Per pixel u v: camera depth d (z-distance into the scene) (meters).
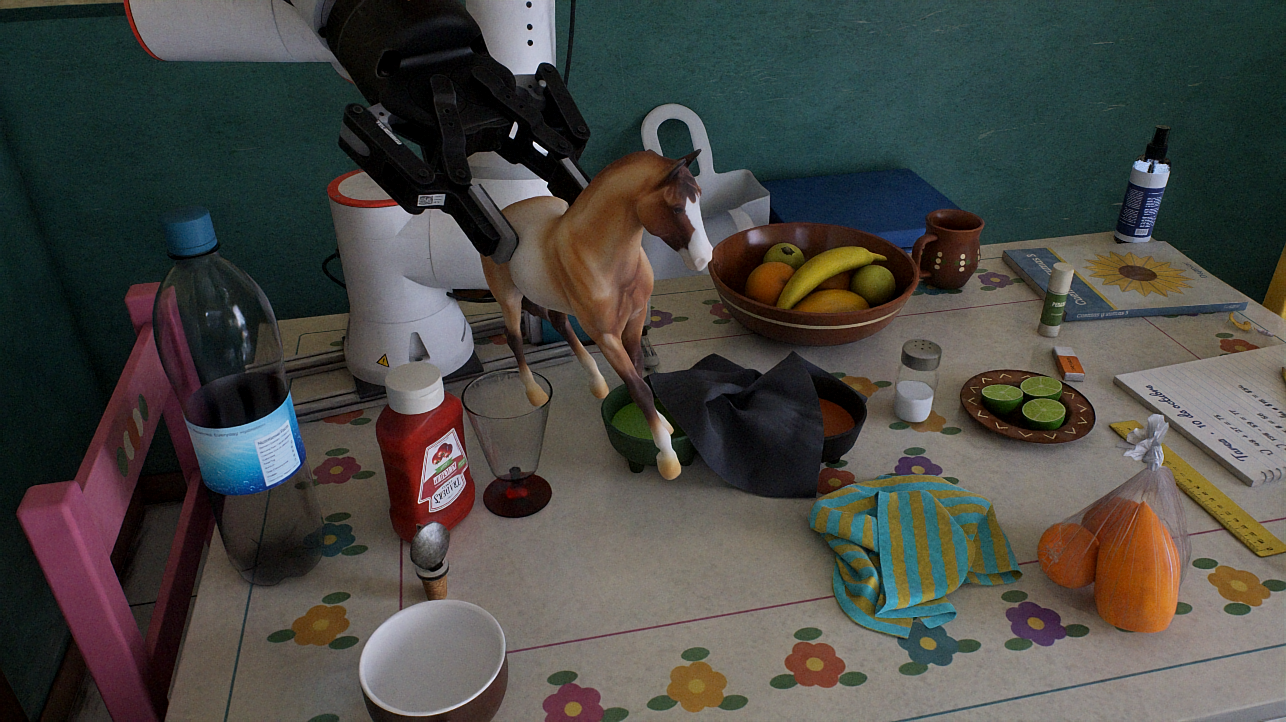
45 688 1.562
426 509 0.851
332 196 0.979
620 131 1.890
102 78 1.643
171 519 2.044
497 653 0.715
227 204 1.800
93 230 1.772
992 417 1.011
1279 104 2.192
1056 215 2.219
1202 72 2.104
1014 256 1.351
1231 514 0.895
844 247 1.173
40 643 1.564
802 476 0.917
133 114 1.683
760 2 1.817
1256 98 2.170
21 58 1.601
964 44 1.950
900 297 1.096
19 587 1.518
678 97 1.879
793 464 0.913
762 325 1.112
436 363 1.059
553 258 0.451
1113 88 2.077
